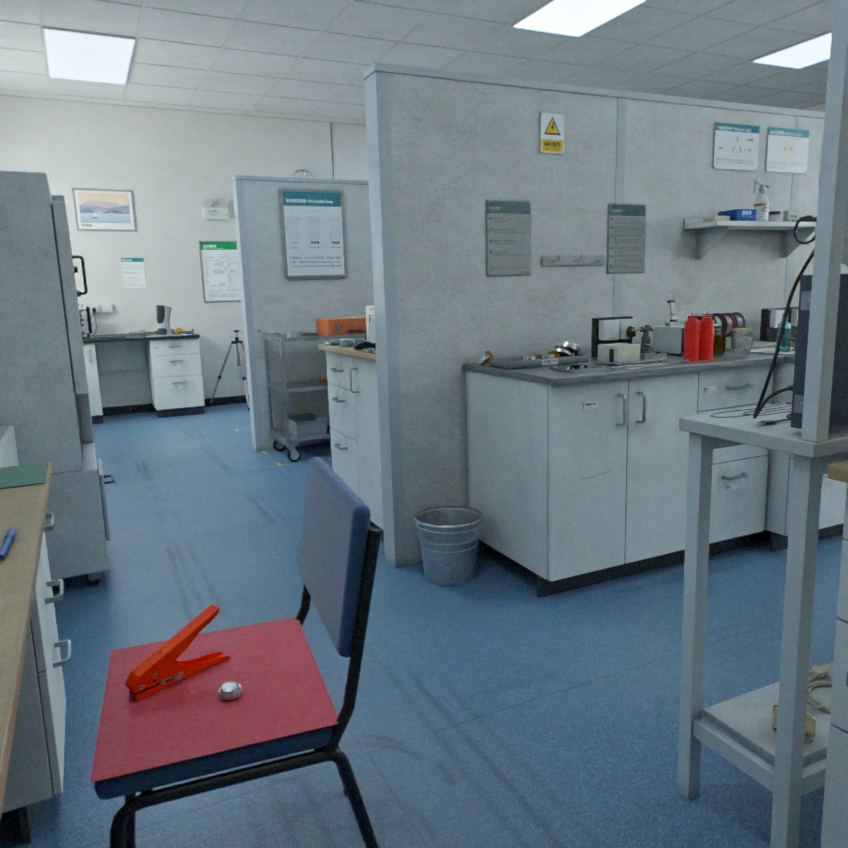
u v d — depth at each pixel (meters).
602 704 2.009
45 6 4.594
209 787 1.118
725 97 7.332
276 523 3.682
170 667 1.304
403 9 4.765
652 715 1.953
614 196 3.238
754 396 2.944
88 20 4.833
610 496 2.689
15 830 1.608
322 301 5.455
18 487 1.609
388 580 2.911
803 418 1.251
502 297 3.064
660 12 4.982
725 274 3.607
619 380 2.623
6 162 6.608
